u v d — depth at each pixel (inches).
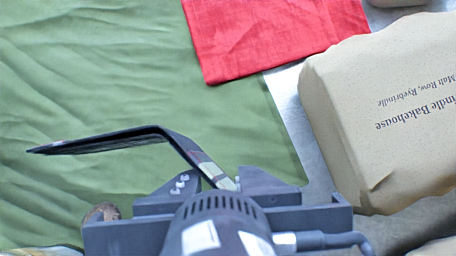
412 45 14.12
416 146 13.24
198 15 18.13
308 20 18.40
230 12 18.30
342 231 8.22
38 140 16.92
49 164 16.74
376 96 13.54
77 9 18.20
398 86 13.65
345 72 13.64
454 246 14.19
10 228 16.15
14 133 16.94
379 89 13.60
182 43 18.08
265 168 17.07
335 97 13.66
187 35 18.17
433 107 13.49
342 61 13.94
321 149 16.69
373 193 13.46
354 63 13.71
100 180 16.69
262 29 18.23
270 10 18.44
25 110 17.15
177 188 10.07
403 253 16.65
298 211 8.10
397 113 13.45
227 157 17.11
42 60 17.64
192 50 18.03
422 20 14.94
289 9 18.47
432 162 13.22
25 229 16.17
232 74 17.66
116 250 8.10
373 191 13.33
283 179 17.01
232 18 18.24
